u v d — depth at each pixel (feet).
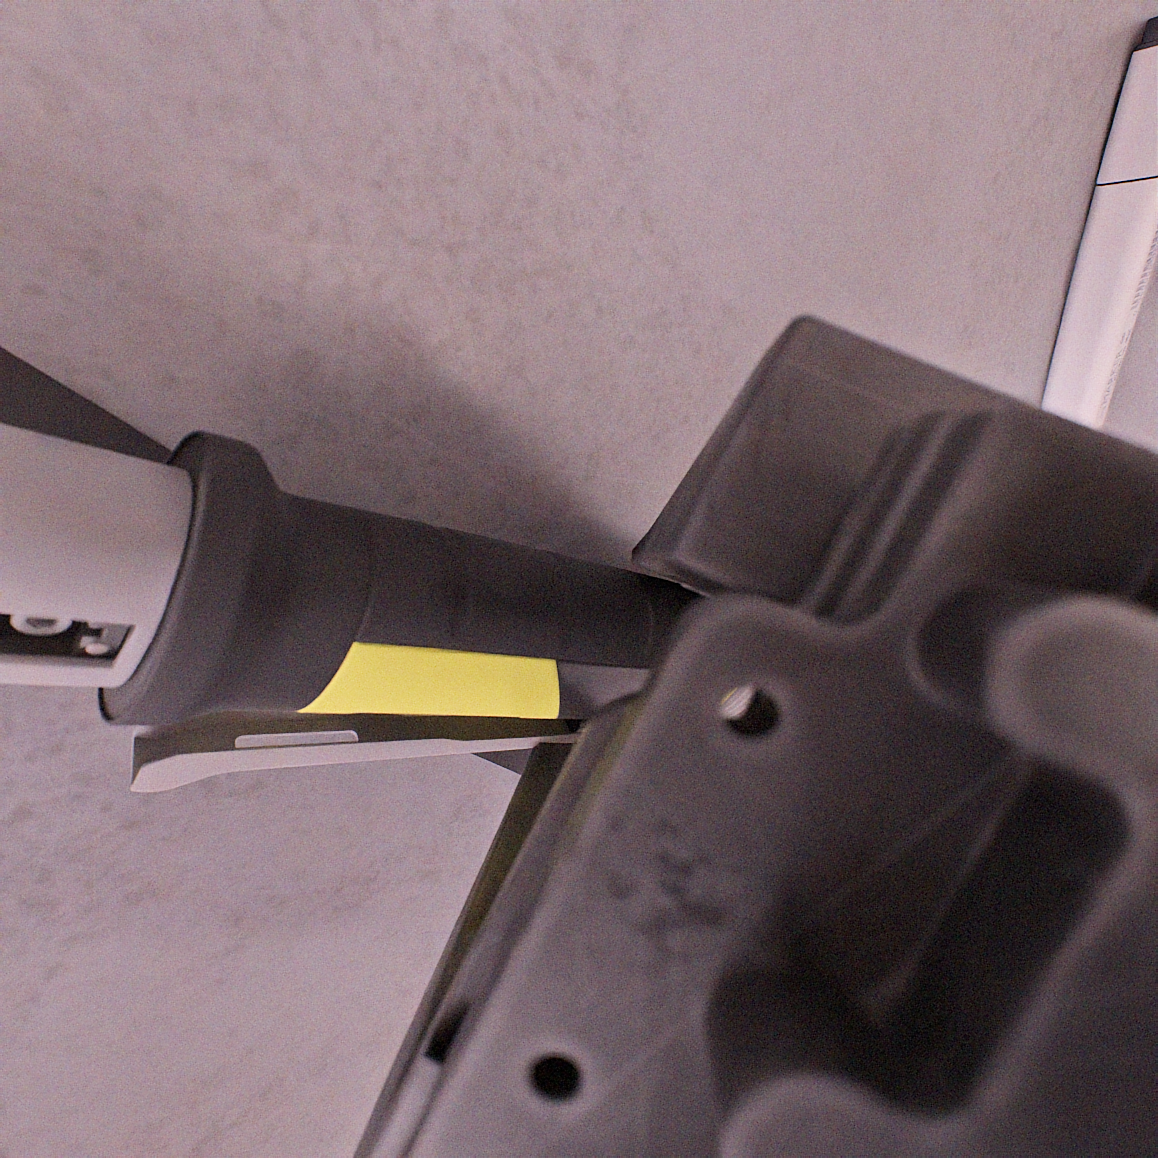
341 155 0.240
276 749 0.276
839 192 0.399
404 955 0.432
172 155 0.213
